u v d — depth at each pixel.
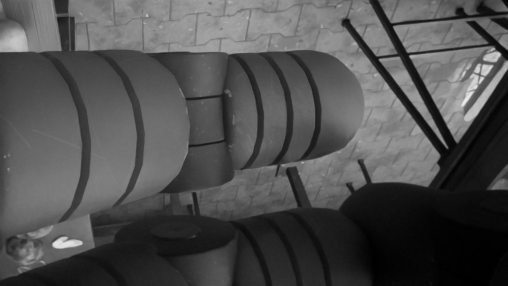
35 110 0.070
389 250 0.107
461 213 0.095
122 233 0.105
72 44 1.644
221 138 0.098
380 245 0.109
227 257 0.096
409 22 1.686
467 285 0.088
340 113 0.107
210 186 0.095
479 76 2.361
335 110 0.107
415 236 0.103
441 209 0.098
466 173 1.283
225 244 0.096
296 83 0.105
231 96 0.100
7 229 0.069
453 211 0.096
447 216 0.094
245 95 0.100
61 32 1.420
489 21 2.107
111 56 0.090
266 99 0.101
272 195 2.832
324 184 2.832
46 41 0.671
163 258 0.092
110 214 2.723
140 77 0.087
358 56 2.133
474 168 1.237
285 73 0.106
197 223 0.109
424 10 2.004
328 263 0.103
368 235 0.113
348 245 0.106
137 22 1.837
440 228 0.095
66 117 0.073
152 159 0.084
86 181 0.075
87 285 0.080
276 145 0.103
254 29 1.941
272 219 0.110
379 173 2.843
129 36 1.877
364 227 0.115
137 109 0.083
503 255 0.083
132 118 0.081
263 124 0.100
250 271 0.097
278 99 0.102
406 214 0.109
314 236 0.107
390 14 1.992
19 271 1.106
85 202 0.077
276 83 0.104
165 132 0.085
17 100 0.069
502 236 0.084
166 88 0.090
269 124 0.101
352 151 2.642
